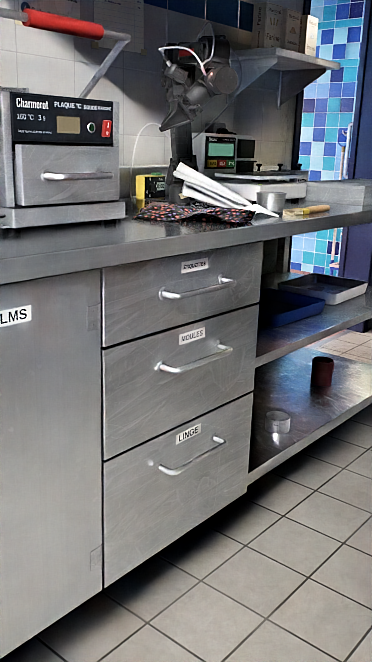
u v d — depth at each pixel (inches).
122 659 53.77
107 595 61.28
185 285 53.25
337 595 62.33
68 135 50.54
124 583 63.02
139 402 51.76
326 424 83.42
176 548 68.74
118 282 47.06
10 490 43.18
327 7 184.13
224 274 57.25
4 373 40.79
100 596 61.12
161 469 55.15
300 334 75.77
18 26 65.93
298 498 79.32
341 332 151.27
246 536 71.26
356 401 90.98
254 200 78.13
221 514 75.33
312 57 92.94
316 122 193.32
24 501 44.36
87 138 52.07
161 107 84.41
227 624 58.09
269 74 101.55
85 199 52.14
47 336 42.91
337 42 184.23
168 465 56.65
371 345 142.27
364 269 148.02
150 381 52.30
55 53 70.05
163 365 52.62
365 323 151.02
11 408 41.81
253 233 58.22
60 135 49.94
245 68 91.90
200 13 86.46
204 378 58.19
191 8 84.93
